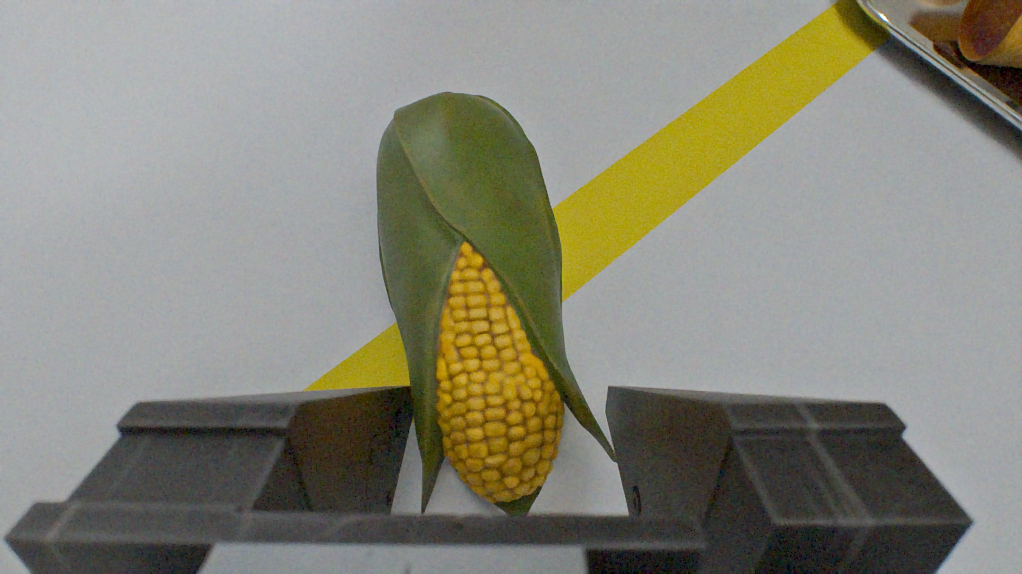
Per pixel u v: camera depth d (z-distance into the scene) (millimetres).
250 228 206
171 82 226
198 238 203
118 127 216
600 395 196
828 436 73
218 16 241
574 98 243
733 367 204
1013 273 231
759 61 261
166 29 236
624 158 233
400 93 235
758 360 206
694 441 87
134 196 206
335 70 236
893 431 72
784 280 219
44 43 228
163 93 224
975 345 217
